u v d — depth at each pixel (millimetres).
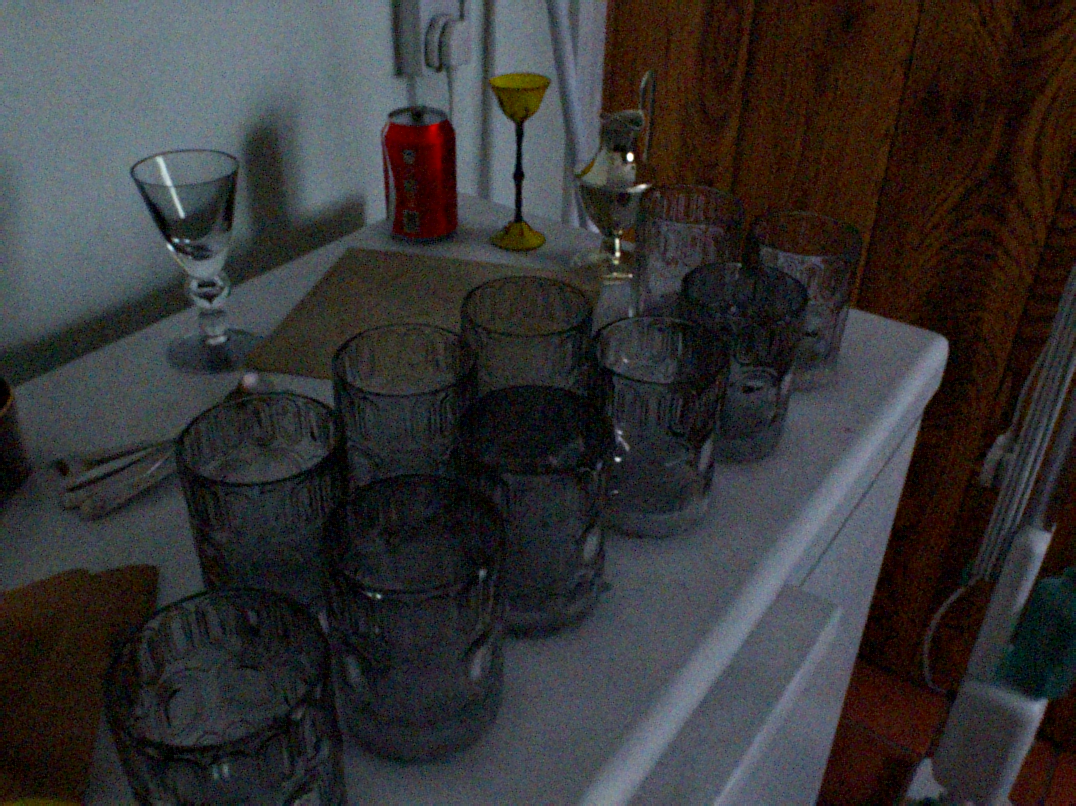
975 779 1181
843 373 751
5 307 802
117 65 813
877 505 789
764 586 564
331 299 828
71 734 434
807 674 549
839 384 738
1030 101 1141
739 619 542
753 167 1359
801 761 907
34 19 746
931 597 1513
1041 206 1185
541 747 465
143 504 605
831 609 571
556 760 460
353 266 880
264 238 1003
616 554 577
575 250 922
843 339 794
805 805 1034
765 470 648
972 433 1359
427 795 443
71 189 815
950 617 1510
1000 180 1196
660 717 484
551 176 1402
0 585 545
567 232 955
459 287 851
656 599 548
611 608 541
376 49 1045
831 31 1225
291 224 1027
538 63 1289
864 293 1354
